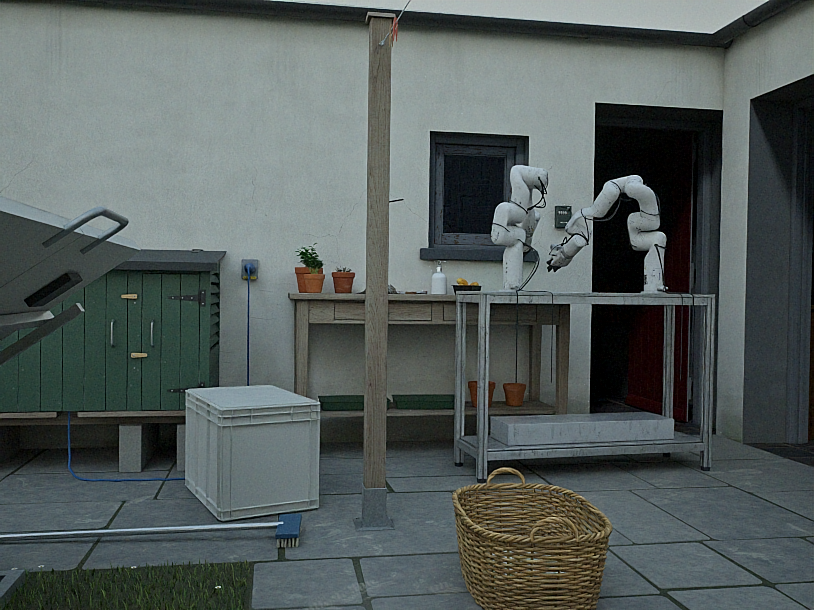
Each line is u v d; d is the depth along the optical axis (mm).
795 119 4478
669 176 5394
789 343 4509
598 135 6887
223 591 2178
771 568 2433
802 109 4465
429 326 4424
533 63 4498
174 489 3280
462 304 3769
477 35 4436
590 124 4568
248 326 4035
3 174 4010
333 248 4317
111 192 4104
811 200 4488
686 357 5158
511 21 4337
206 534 2689
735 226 4568
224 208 4208
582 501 2340
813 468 3853
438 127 4410
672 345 4067
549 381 4559
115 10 4089
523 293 3488
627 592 2221
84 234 1586
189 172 4173
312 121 4283
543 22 4368
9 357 2155
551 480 3530
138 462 3569
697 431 4883
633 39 4509
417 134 4388
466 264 4454
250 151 4225
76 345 3463
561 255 3981
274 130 4246
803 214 4473
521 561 1985
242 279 4232
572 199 4556
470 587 2163
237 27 4200
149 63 4122
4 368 3412
